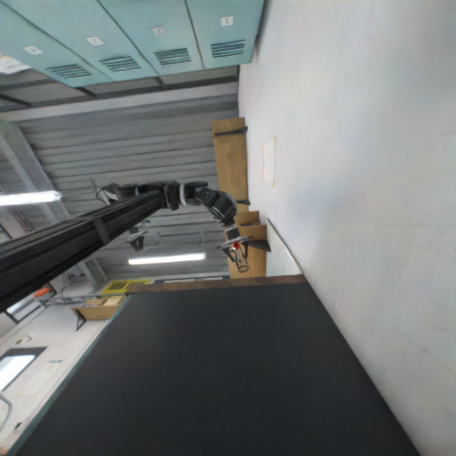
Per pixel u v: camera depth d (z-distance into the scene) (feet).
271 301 1.328
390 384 0.721
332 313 1.143
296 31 1.334
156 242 12.490
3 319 10.032
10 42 2.059
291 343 1.016
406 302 0.621
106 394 0.869
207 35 2.273
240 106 7.260
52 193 7.552
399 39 0.569
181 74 7.965
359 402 0.751
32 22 1.831
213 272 13.769
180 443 0.690
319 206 1.200
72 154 9.681
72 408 0.829
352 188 0.853
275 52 1.902
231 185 6.619
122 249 12.562
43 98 8.278
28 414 6.457
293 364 0.913
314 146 1.200
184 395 0.834
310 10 1.106
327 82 0.987
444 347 0.513
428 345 0.558
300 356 0.946
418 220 0.557
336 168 0.969
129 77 3.082
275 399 0.788
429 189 0.518
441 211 0.493
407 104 0.561
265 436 0.686
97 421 0.776
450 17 0.439
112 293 12.484
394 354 0.689
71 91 8.136
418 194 0.550
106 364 1.006
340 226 0.977
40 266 0.669
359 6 0.720
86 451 0.695
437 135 0.487
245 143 5.915
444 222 0.488
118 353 1.061
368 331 0.824
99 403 0.837
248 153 5.608
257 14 2.025
